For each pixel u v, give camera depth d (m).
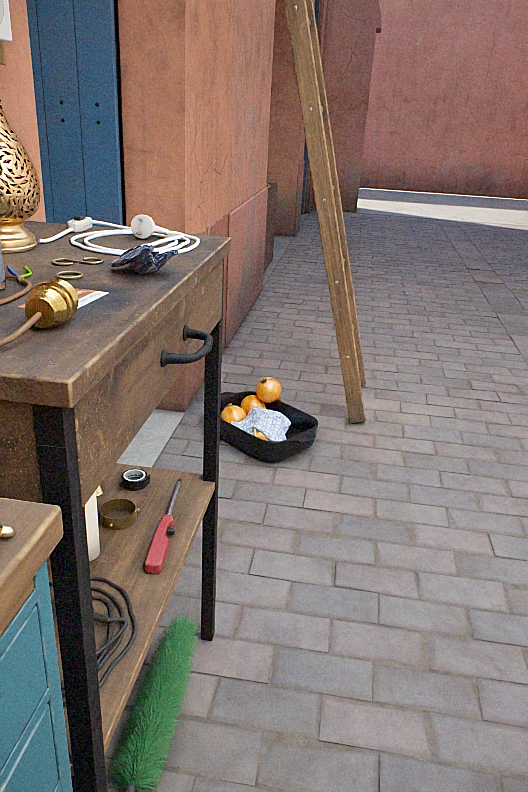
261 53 3.080
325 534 1.715
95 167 1.986
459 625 1.429
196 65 1.983
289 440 2.002
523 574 1.599
